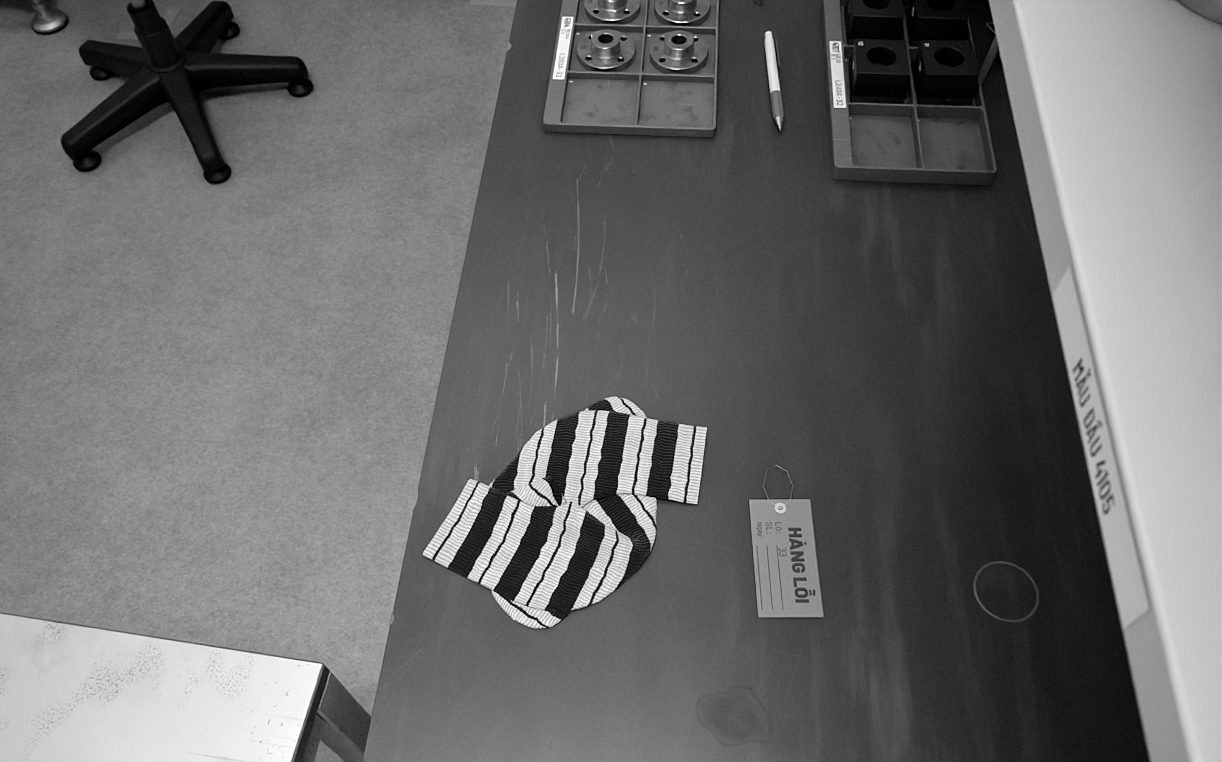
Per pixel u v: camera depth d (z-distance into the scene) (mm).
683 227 879
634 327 820
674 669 663
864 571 698
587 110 961
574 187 909
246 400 1801
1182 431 242
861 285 839
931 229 872
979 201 888
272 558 1629
